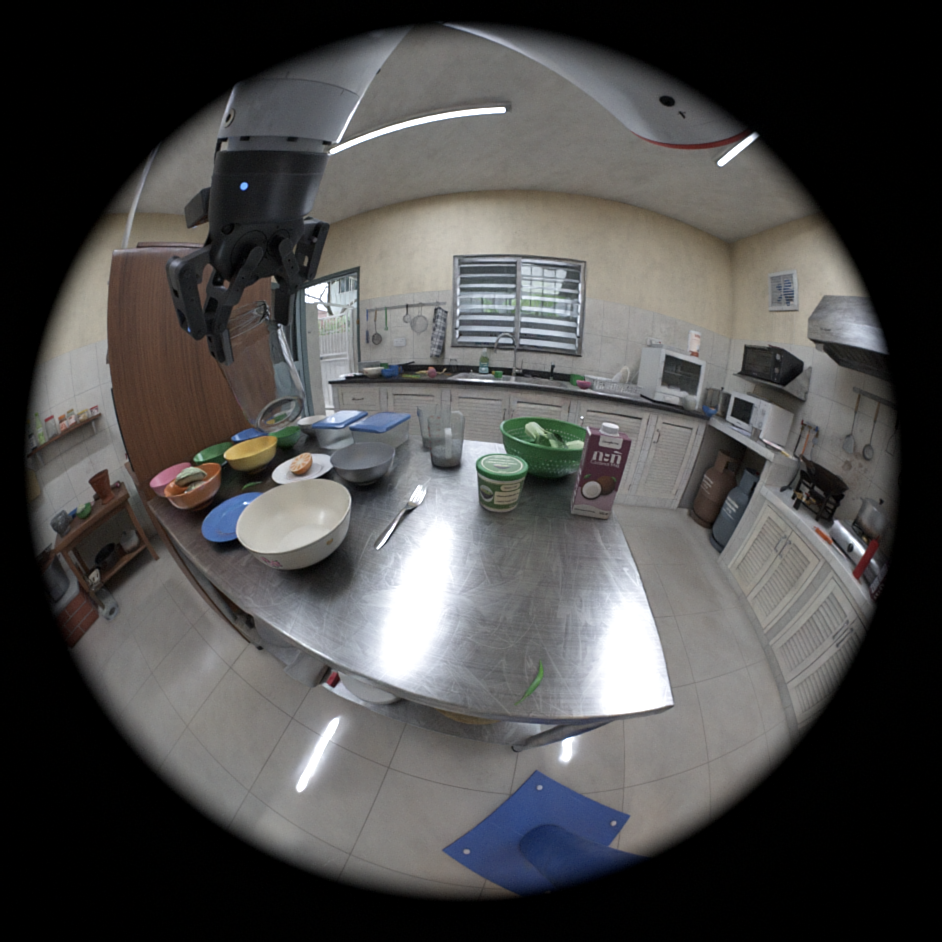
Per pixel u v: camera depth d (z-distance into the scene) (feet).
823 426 1.643
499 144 2.766
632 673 0.572
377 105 1.346
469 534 1.329
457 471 1.994
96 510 1.405
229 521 1.187
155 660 1.155
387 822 0.677
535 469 1.771
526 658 0.703
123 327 0.659
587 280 5.542
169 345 1.251
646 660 0.602
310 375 10.159
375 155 2.943
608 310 5.753
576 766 1.257
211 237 0.205
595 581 1.001
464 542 1.271
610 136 1.700
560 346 6.690
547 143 2.487
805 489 2.175
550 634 0.784
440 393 6.019
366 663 0.659
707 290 4.373
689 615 2.781
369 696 1.558
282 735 1.320
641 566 4.042
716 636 2.216
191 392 1.663
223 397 2.105
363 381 6.220
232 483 1.643
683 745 0.977
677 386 5.427
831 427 1.404
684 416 4.717
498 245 5.672
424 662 0.690
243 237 0.259
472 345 7.256
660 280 4.844
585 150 2.404
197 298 0.256
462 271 12.308
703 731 0.998
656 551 4.351
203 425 1.890
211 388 1.915
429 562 1.136
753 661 1.446
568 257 5.378
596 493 1.384
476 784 1.207
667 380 5.754
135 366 0.926
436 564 1.127
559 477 1.931
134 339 0.828
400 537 1.286
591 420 5.452
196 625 2.143
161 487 1.138
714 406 5.116
